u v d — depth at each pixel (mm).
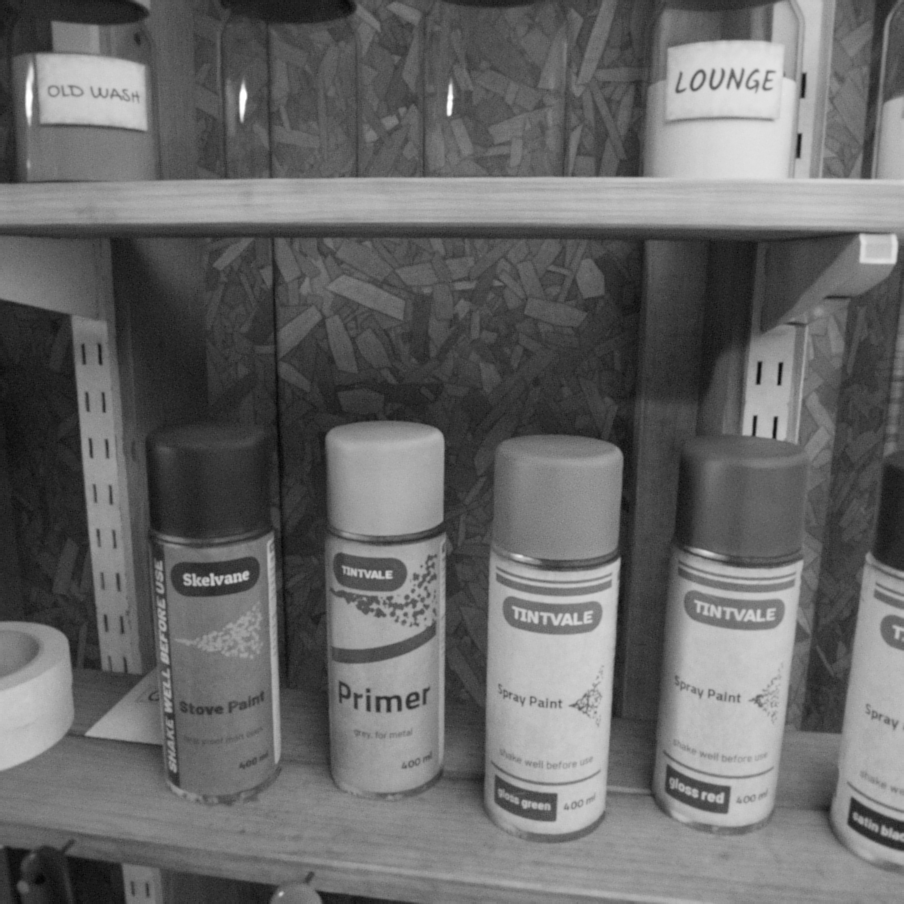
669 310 620
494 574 418
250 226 352
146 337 583
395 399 743
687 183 320
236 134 715
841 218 315
